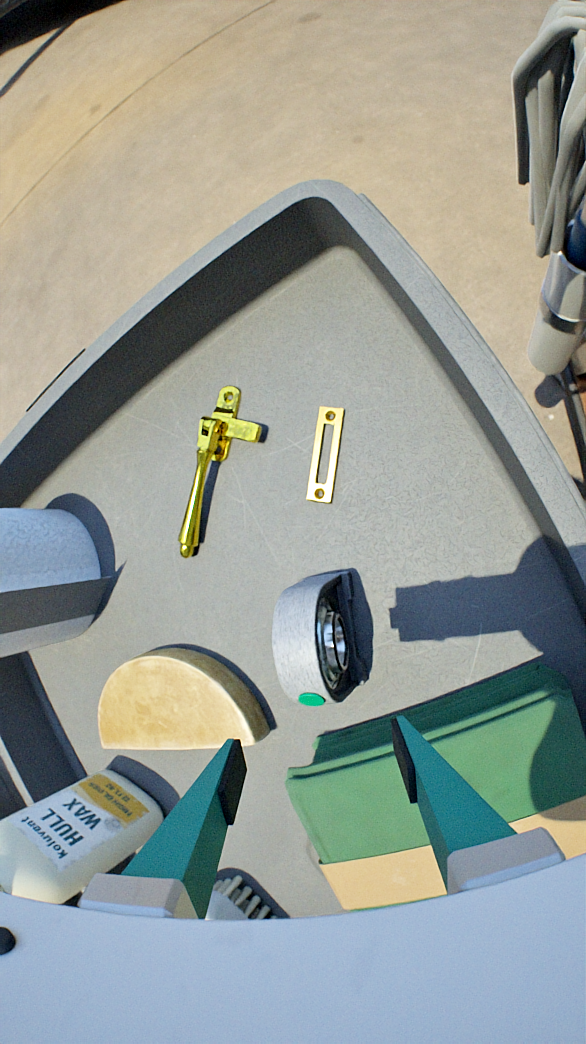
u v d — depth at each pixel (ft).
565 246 1.149
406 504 0.926
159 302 0.866
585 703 0.806
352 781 0.762
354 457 0.959
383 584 0.942
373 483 0.947
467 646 0.888
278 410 1.011
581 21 0.326
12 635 0.919
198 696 0.977
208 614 1.069
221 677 0.989
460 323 0.683
